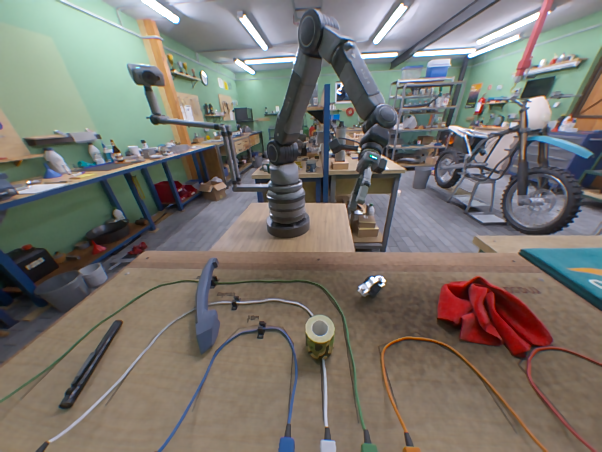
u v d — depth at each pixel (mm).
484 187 3571
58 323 418
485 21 3294
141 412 283
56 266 1743
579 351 331
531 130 1965
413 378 307
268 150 748
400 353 340
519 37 3872
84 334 393
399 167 1559
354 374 309
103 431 267
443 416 267
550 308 405
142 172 2854
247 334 381
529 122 1934
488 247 685
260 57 4719
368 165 402
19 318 1468
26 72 1709
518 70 2096
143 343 373
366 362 330
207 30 3198
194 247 2220
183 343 370
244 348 358
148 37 2830
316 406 282
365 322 394
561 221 1731
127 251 2195
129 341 377
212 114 4530
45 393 308
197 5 2498
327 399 289
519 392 287
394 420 266
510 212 2209
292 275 519
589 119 3297
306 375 317
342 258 591
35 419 280
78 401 297
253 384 308
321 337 317
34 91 1758
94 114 2237
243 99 6392
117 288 501
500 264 542
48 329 419
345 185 1656
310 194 1737
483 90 5259
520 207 2793
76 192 2066
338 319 402
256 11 2699
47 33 1844
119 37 2524
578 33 3336
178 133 3467
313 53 491
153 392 304
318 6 2642
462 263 552
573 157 2870
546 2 1834
